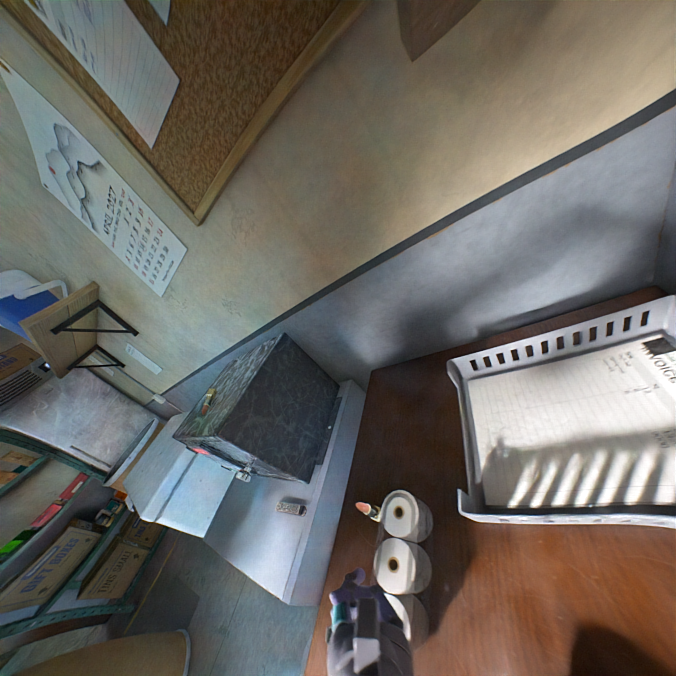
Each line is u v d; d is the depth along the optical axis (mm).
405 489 349
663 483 171
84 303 712
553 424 275
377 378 596
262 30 225
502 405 338
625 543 168
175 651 902
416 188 333
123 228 506
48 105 333
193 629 1012
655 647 135
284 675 682
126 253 566
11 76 318
